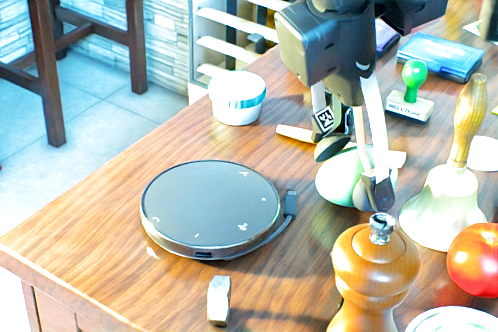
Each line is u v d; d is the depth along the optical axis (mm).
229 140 862
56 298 705
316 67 591
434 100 938
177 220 718
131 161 827
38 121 2218
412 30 624
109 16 2369
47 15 1909
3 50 2387
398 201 787
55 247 722
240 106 862
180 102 2315
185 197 741
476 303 681
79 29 2281
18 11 2380
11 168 2045
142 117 2247
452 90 957
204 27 1703
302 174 818
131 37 2235
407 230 747
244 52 1648
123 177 806
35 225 745
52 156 2090
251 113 879
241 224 717
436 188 722
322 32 571
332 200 758
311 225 755
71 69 2447
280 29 592
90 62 2483
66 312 751
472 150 856
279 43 609
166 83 2366
